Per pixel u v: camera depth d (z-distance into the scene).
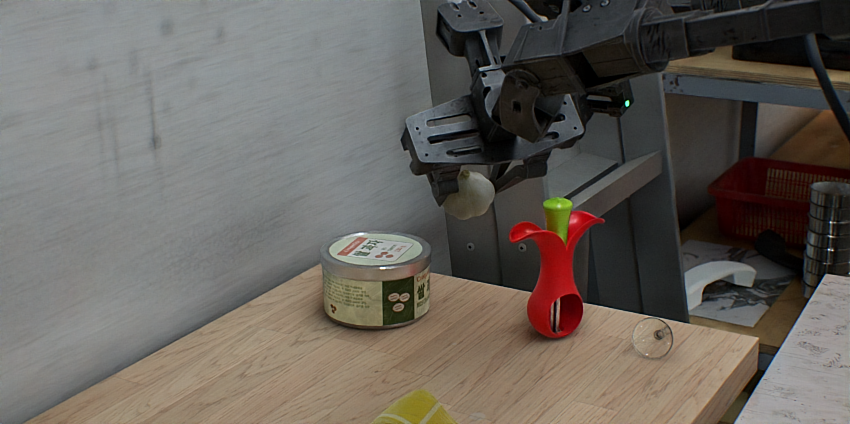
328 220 1.432
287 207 1.358
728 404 1.144
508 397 1.091
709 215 2.585
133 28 1.113
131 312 1.166
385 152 1.519
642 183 1.675
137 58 1.123
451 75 1.421
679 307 1.788
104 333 1.139
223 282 1.280
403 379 1.126
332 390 1.105
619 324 1.241
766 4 0.823
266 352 1.181
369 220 1.510
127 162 1.132
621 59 0.904
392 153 1.533
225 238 1.272
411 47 1.535
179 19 1.164
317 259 1.424
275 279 1.359
